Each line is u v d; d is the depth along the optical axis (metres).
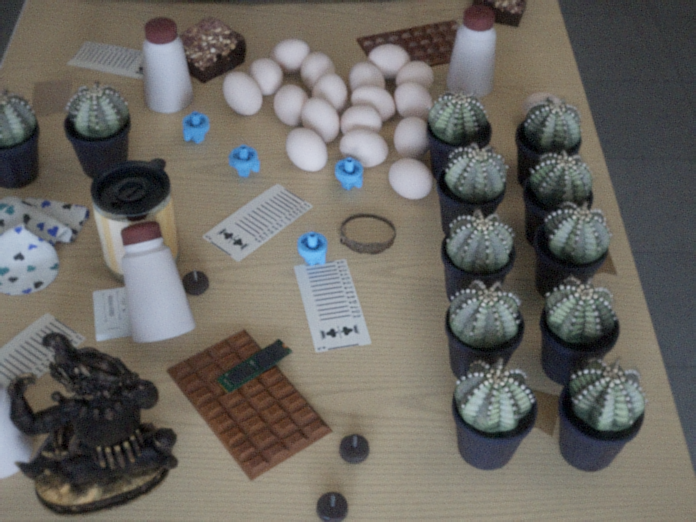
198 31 1.304
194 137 1.197
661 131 2.410
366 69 1.251
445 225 1.098
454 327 0.918
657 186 2.270
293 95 1.210
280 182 1.163
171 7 1.410
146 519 0.859
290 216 1.122
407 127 1.173
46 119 1.229
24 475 0.851
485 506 0.879
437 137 1.144
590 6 2.787
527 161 1.129
